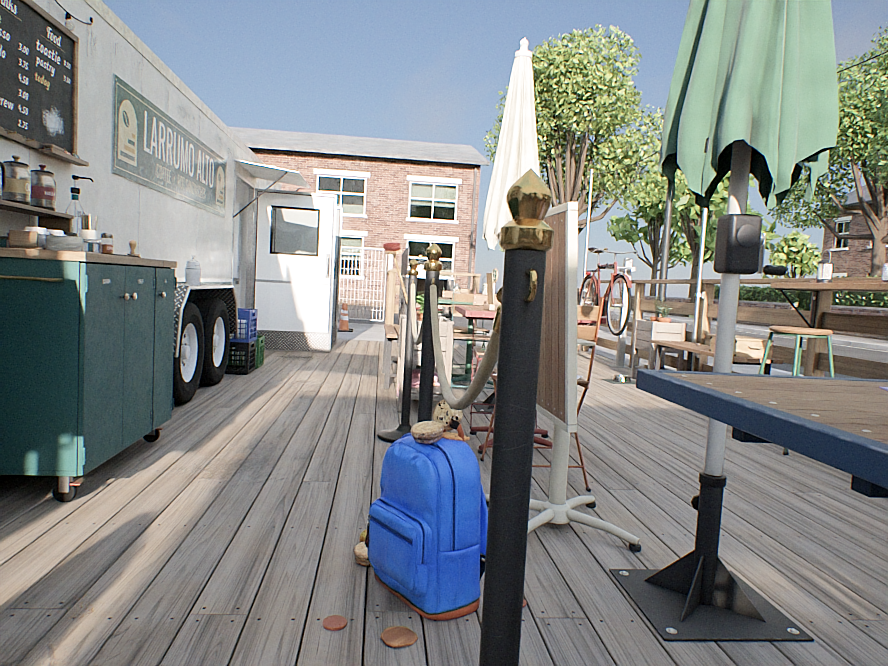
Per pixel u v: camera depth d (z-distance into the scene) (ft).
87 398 7.547
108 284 7.973
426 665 4.808
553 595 6.010
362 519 7.658
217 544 6.720
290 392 15.804
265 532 7.109
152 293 9.516
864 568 7.038
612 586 6.266
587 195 52.021
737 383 3.023
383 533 5.700
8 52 8.122
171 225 14.775
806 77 5.258
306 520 7.528
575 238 6.357
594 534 7.591
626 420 14.644
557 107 45.084
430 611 5.418
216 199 18.474
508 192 2.419
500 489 2.465
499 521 2.472
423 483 5.427
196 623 5.190
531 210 2.379
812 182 5.493
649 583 6.312
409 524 5.450
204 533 6.984
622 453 11.562
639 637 5.357
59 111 9.442
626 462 10.954
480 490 5.621
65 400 7.429
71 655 4.672
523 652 5.036
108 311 8.011
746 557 7.162
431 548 5.405
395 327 19.097
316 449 10.669
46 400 7.410
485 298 13.914
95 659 4.639
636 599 5.964
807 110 5.255
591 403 16.651
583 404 16.427
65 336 7.373
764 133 5.121
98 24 10.653
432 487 5.387
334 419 13.030
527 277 2.389
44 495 7.858
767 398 2.620
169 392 10.515
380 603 5.677
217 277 19.112
